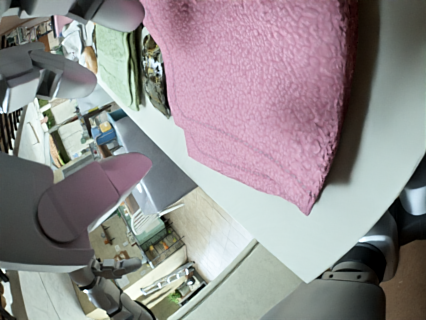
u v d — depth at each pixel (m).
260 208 0.167
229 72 0.107
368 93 0.067
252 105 0.105
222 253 2.570
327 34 0.053
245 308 0.959
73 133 8.832
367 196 0.084
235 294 1.027
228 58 0.103
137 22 0.091
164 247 3.658
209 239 2.713
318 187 0.082
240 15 0.079
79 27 0.441
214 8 0.089
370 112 0.069
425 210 0.131
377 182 0.076
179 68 0.141
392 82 0.054
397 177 0.065
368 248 0.181
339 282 0.158
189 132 0.167
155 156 1.344
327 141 0.074
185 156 0.239
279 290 1.028
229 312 0.944
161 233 3.931
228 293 1.033
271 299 0.989
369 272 0.148
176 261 4.052
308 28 0.057
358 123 0.077
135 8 0.081
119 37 0.201
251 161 0.122
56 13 0.050
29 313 0.991
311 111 0.076
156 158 1.344
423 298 0.137
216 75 0.117
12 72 0.054
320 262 0.130
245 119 0.114
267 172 0.115
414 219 0.147
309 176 0.085
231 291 1.042
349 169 0.090
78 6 0.068
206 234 2.718
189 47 0.121
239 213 0.197
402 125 0.056
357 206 0.091
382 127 0.066
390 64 0.051
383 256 0.164
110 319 3.169
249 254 1.239
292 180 0.097
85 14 0.068
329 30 0.052
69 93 0.101
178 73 0.145
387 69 0.054
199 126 0.153
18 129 3.379
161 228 3.837
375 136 0.071
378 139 0.070
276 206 0.150
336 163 0.096
